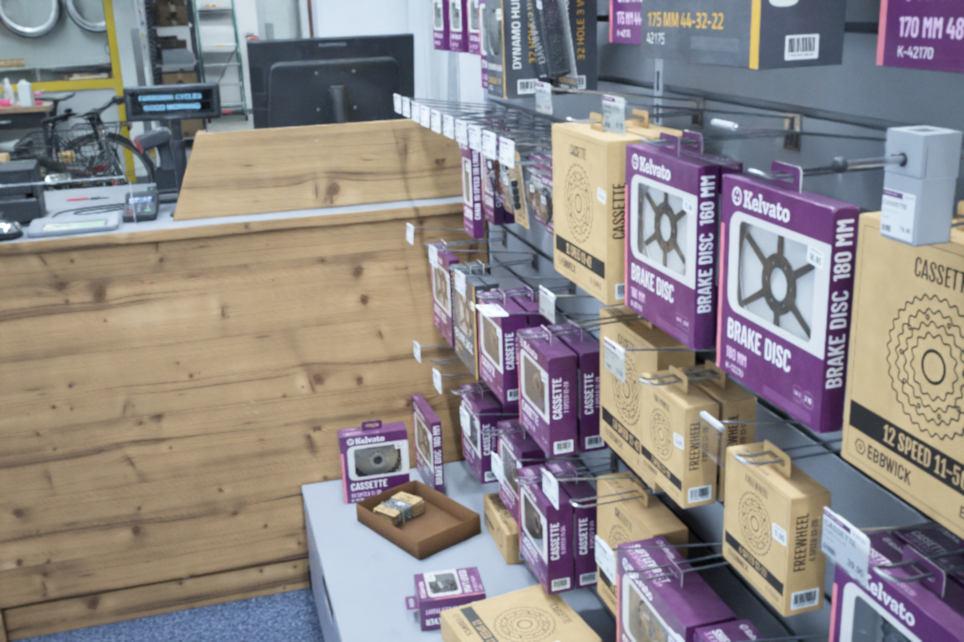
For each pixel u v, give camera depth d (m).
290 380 2.639
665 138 1.234
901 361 0.842
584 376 1.771
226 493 2.679
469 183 2.126
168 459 2.610
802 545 1.048
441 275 2.519
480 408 2.326
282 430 2.672
